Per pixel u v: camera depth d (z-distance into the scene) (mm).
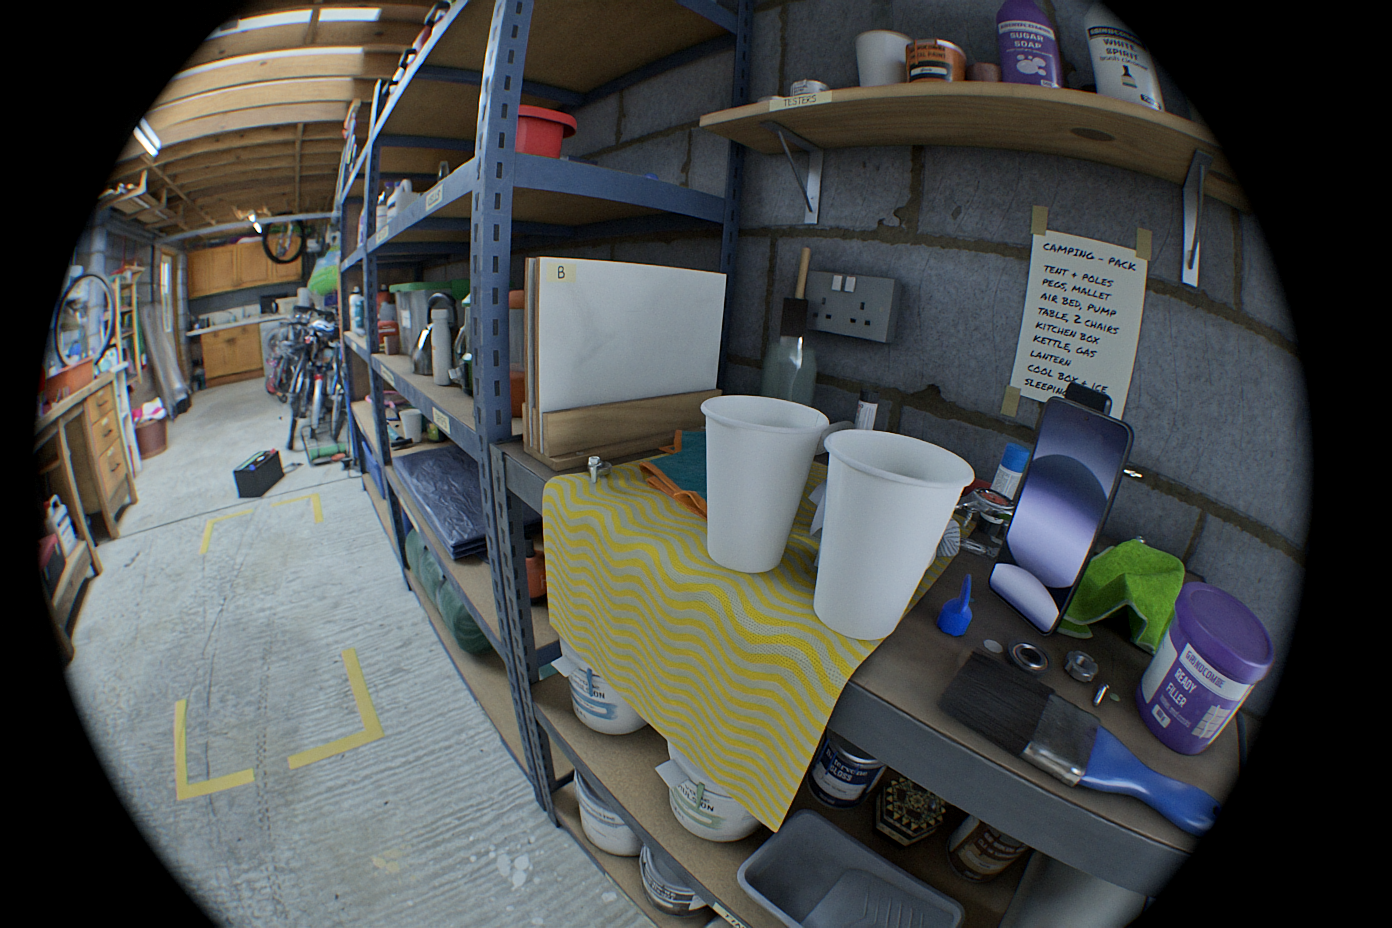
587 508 416
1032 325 454
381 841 742
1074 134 292
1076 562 244
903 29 428
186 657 1011
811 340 700
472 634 1188
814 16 510
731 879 448
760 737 294
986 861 381
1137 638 241
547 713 681
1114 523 419
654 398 579
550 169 497
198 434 3049
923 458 281
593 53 719
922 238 531
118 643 888
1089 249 373
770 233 703
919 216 524
